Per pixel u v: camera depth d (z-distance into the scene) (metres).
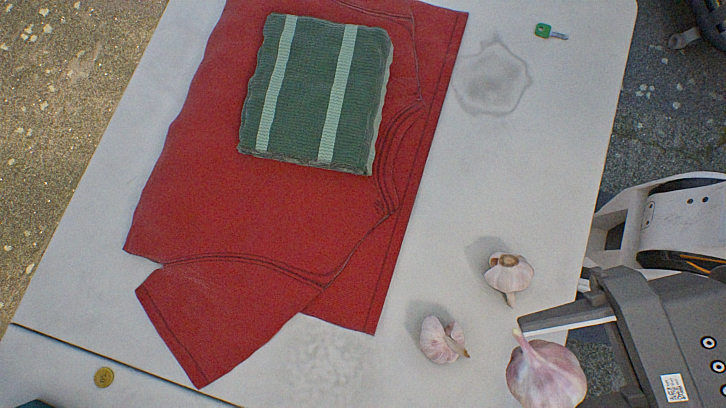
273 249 0.461
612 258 0.672
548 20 0.534
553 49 0.525
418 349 0.448
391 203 0.471
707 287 0.218
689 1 1.209
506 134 0.500
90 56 1.337
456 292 0.460
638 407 0.237
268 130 0.449
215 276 0.452
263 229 0.467
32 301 0.459
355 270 0.461
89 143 1.273
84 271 0.466
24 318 0.455
